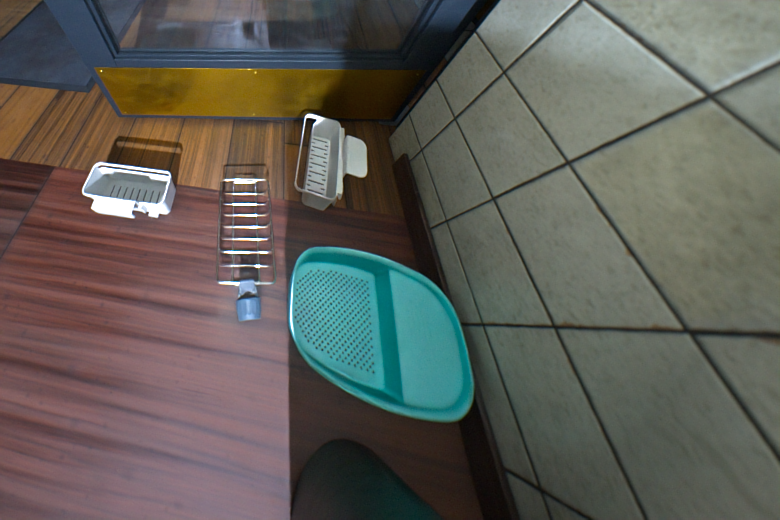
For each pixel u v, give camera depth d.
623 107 0.300
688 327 0.244
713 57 0.242
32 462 0.460
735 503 0.215
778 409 0.201
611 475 0.286
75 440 0.474
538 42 0.399
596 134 0.322
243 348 0.545
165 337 0.558
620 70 0.305
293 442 0.467
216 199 0.736
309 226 0.687
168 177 0.710
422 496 0.429
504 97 0.448
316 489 0.381
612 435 0.288
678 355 0.248
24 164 0.818
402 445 0.462
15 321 0.581
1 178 0.791
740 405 0.216
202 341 0.553
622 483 0.278
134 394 0.508
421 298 0.530
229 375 0.521
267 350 0.542
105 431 0.480
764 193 0.213
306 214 0.705
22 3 1.410
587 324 0.316
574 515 0.314
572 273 0.335
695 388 0.238
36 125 0.909
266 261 0.640
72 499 0.436
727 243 0.228
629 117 0.294
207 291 0.606
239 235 0.678
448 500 0.426
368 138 0.845
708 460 0.228
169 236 0.680
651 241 0.271
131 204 0.617
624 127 0.298
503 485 0.389
